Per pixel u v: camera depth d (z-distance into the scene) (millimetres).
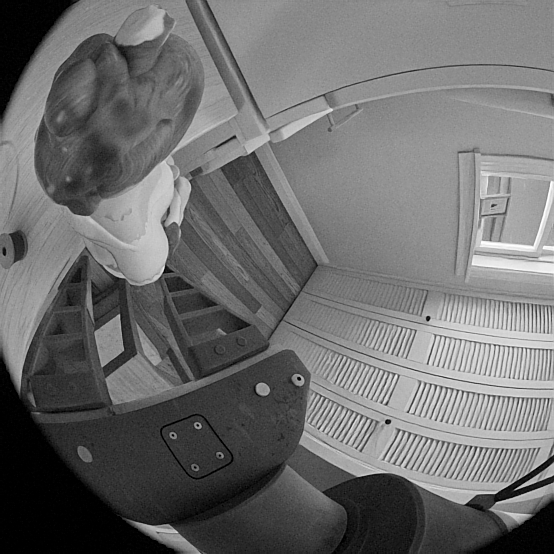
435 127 674
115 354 452
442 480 406
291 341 1381
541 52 54
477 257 1038
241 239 1239
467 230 895
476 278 1067
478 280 1068
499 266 927
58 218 79
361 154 936
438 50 112
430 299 1222
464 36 90
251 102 248
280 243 1506
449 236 990
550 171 469
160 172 56
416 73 137
